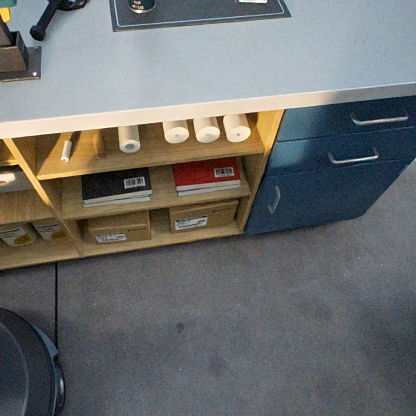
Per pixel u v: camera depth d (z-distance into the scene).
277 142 0.991
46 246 1.442
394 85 0.819
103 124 0.760
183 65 0.812
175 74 0.797
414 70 0.841
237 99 0.772
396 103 0.933
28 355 1.096
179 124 0.986
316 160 1.100
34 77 0.765
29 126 0.728
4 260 1.407
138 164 0.996
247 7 0.921
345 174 1.208
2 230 1.307
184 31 0.869
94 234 1.368
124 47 0.831
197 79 0.793
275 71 0.817
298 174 1.152
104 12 0.889
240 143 1.046
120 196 1.167
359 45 0.875
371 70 0.834
